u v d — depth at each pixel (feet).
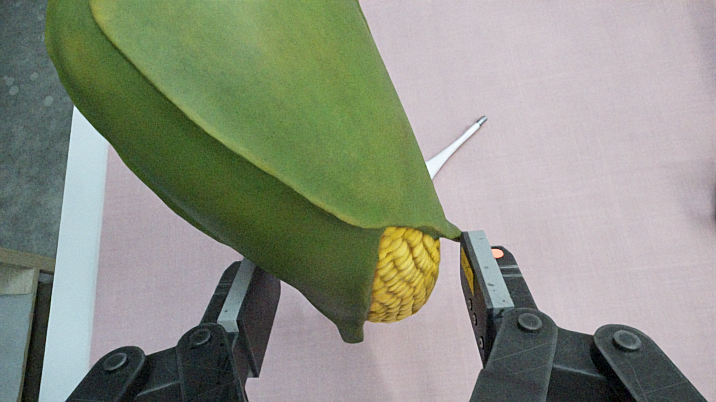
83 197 1.024
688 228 0.797
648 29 0.922
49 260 3.692
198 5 0.211
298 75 0.237
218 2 0.212
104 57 0.221
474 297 0.414
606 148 0.862
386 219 0.315
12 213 4.585
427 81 0.965
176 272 0.923
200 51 0.216
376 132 0.285
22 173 4.716
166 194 0.327
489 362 0.310
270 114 0.238
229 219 0.290
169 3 0.210
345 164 0.271
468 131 0.893
